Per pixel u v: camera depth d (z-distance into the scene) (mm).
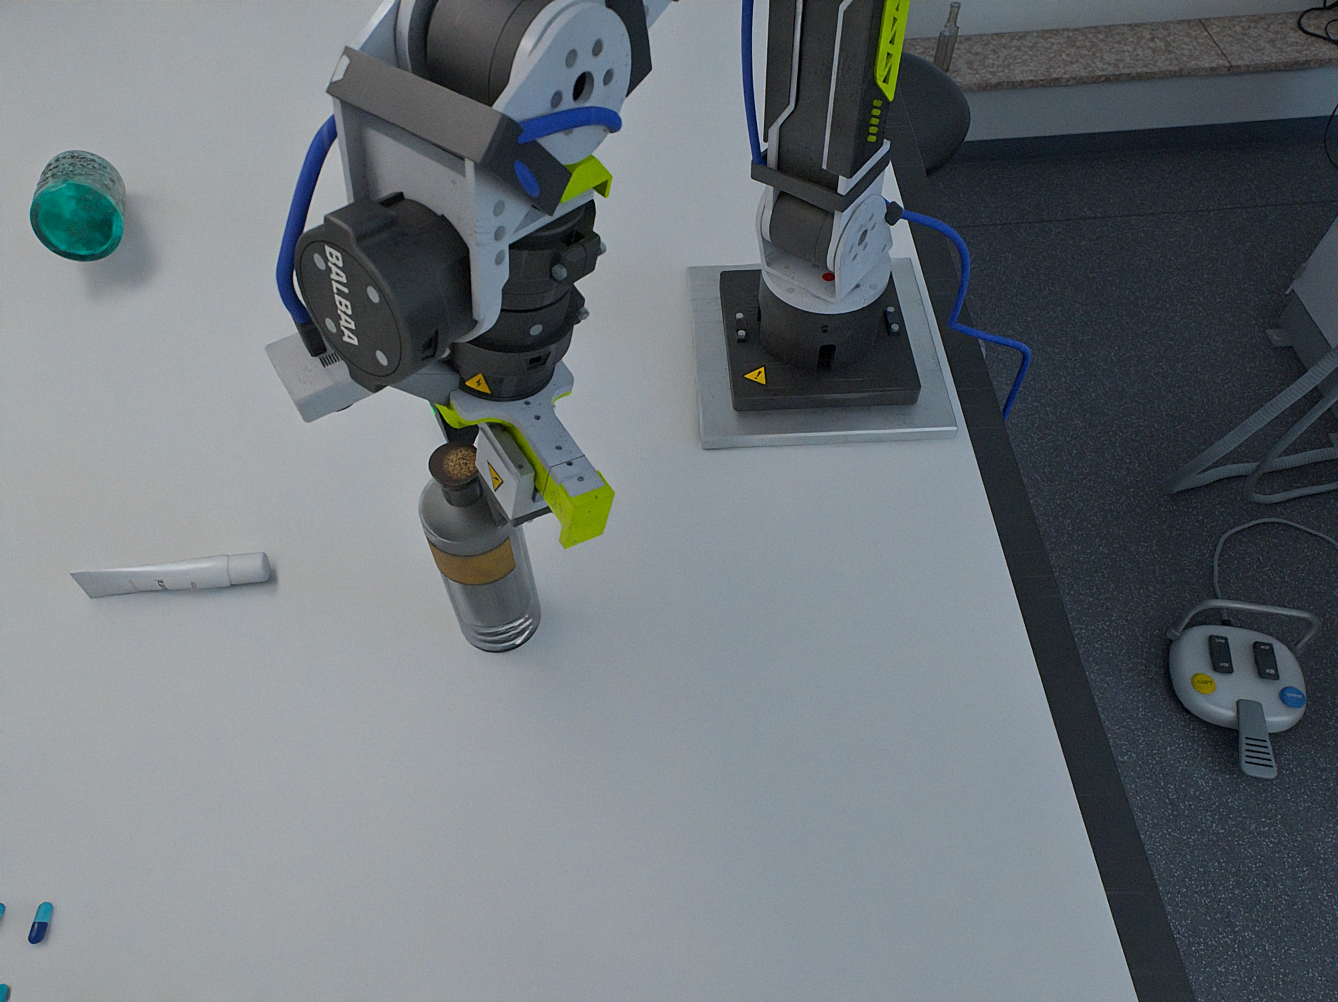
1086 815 593
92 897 571
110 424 775
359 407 783
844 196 619
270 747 620
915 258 876
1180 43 2249
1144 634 1630
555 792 601
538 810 595
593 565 695
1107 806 596
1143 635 1629
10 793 607
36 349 823
